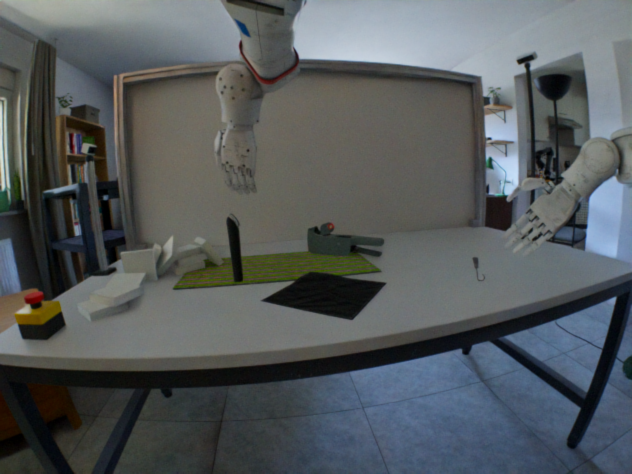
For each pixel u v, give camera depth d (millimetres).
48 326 431
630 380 909
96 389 1236
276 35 309
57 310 465
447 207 1324
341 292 637
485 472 745
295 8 235
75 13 1710
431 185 1292
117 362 392
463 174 1307
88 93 3008
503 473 720
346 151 1207
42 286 2011
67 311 552
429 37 2843
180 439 989
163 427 1045
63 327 476
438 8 2215
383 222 1289
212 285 708
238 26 305
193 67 1017
